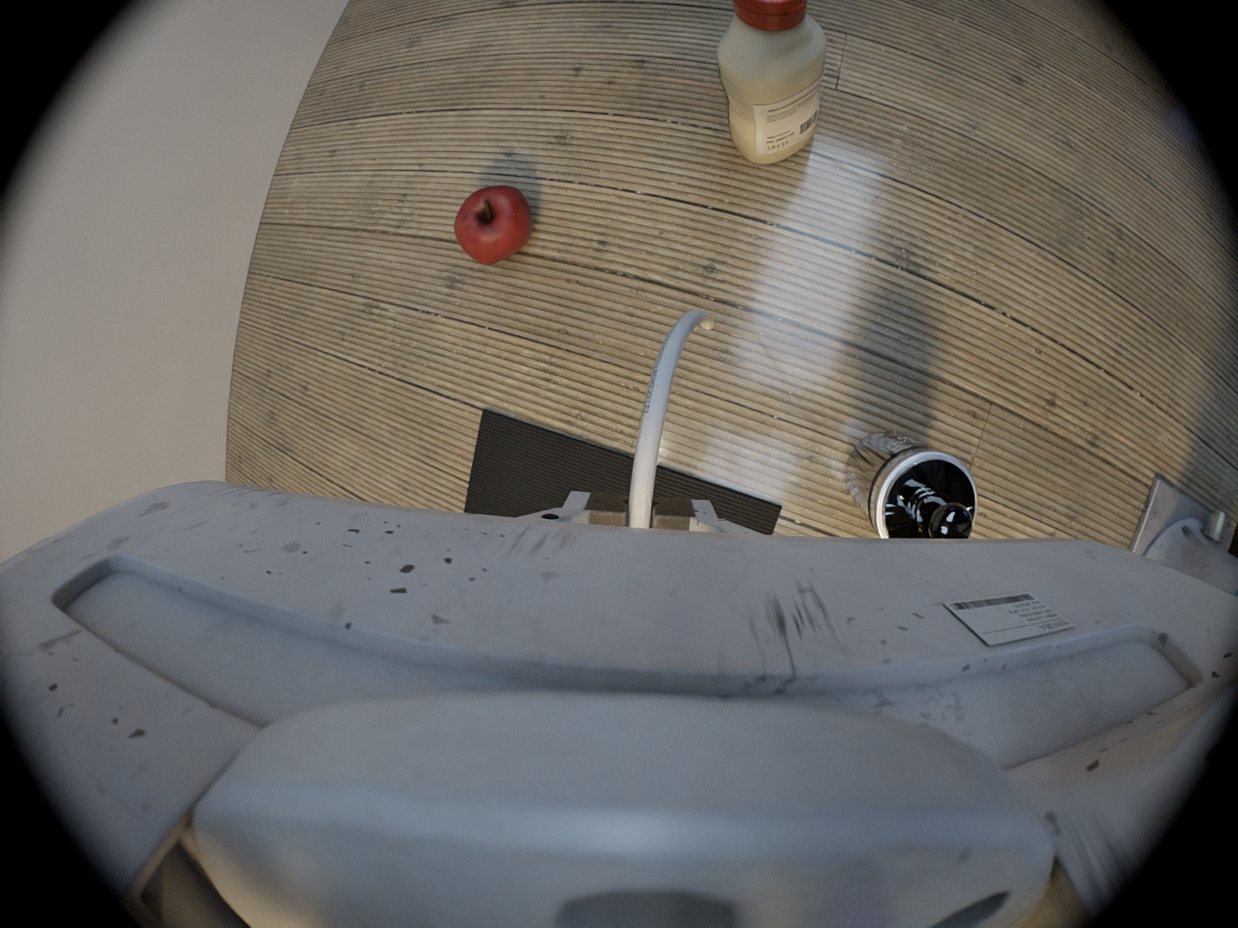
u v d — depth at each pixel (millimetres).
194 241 422
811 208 328
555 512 103
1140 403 253
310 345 497
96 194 258
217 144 384
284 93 433
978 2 227
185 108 312
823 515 362
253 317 530
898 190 303
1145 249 225
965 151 276
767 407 363
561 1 349
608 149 366
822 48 196
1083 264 256
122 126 246
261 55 364
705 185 349
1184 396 229
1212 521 200
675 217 360
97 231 281
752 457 372
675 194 357
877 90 289
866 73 288
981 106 260
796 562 61
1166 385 238
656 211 364
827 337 341
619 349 391
